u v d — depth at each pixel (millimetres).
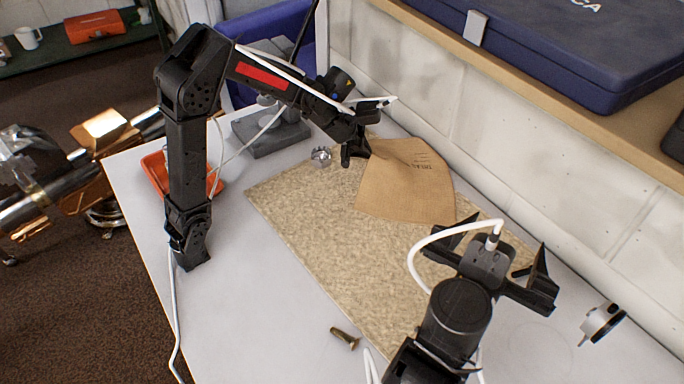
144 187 1026
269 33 2277
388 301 821
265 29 2251
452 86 959
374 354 756
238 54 674
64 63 3087
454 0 552
